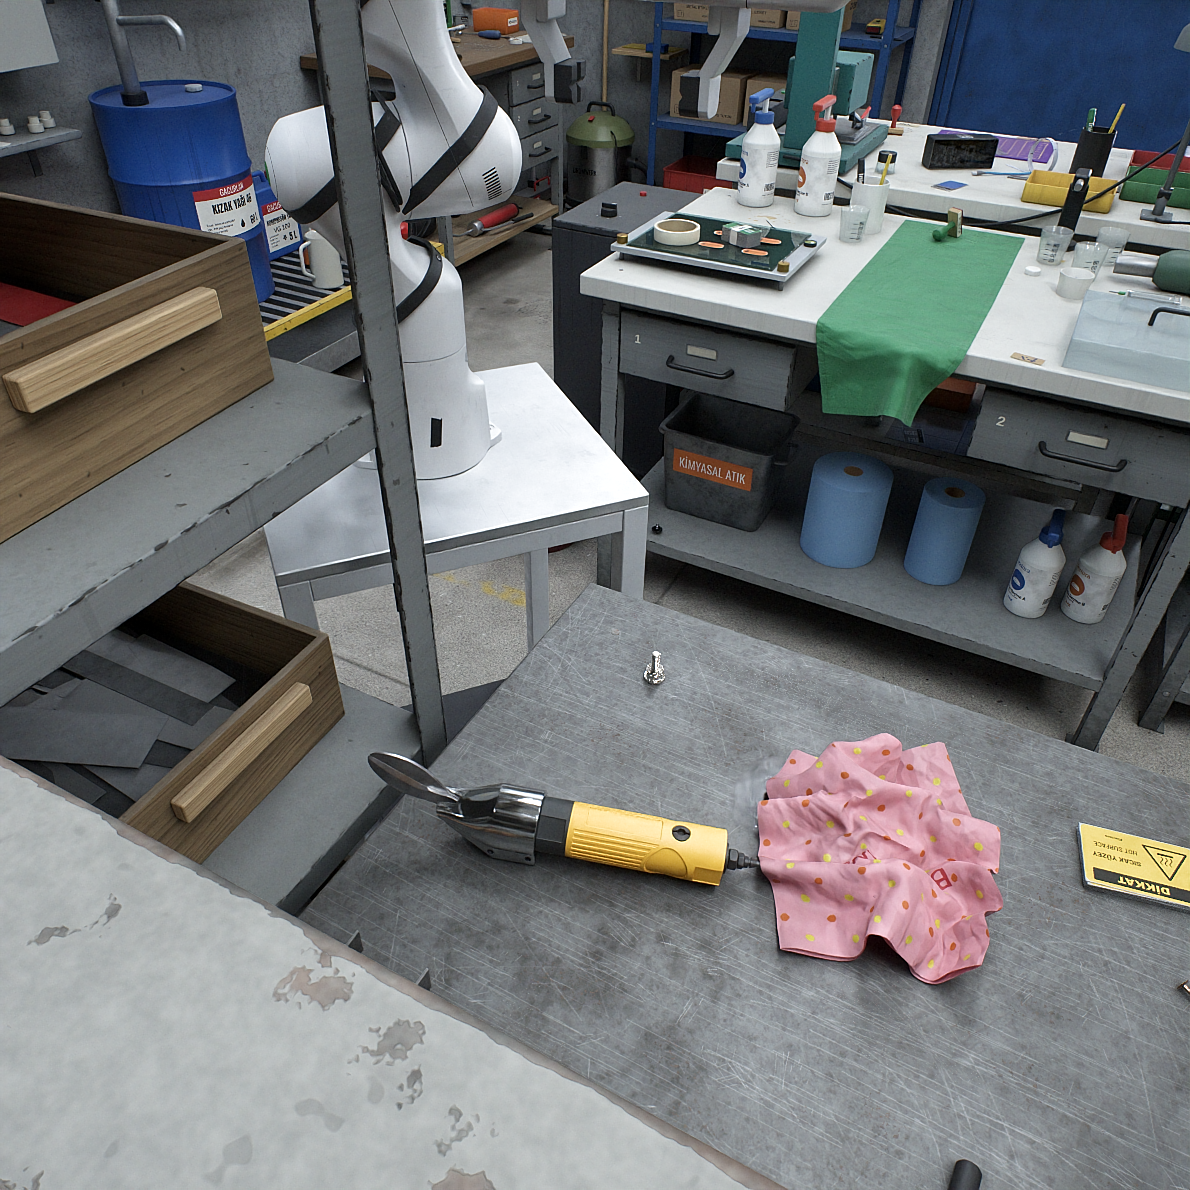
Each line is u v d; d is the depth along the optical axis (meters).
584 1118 0.060
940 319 1.652
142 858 0.074
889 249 1.944
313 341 3.299
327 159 0.879
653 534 2.169
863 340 1.595
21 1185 0.056
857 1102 0.568
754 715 0.821
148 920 0.070
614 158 4.411
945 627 1.924
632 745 0.791
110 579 0.491
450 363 1.047
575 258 2.360
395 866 0.694
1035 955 0.645
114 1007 0.065
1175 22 3.662
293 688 0.789
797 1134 0.553
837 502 1.983
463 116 0.903
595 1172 0.057
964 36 3.977
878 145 2.435
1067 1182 0.535
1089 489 2.332
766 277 1.730
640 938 0.651
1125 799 0.754
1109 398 1.482
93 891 0.072
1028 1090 0.575
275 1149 0.058
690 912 0.667
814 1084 0.575
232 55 3.107
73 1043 0.063
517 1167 0.057
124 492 0.555
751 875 0.692
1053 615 1.959
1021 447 1.626
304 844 0.767
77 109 2.705
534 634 1.632
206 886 0.073
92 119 2.753
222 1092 0.061
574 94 0.457
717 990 0.622
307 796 0.806
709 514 2.202
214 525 0.545
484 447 1.145
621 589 1.159
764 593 2.325
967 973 0.634
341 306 3.552
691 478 2.164
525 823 0.668
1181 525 1.575
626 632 0.905
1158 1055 0.593
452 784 0.755
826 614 2.265
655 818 0.680
